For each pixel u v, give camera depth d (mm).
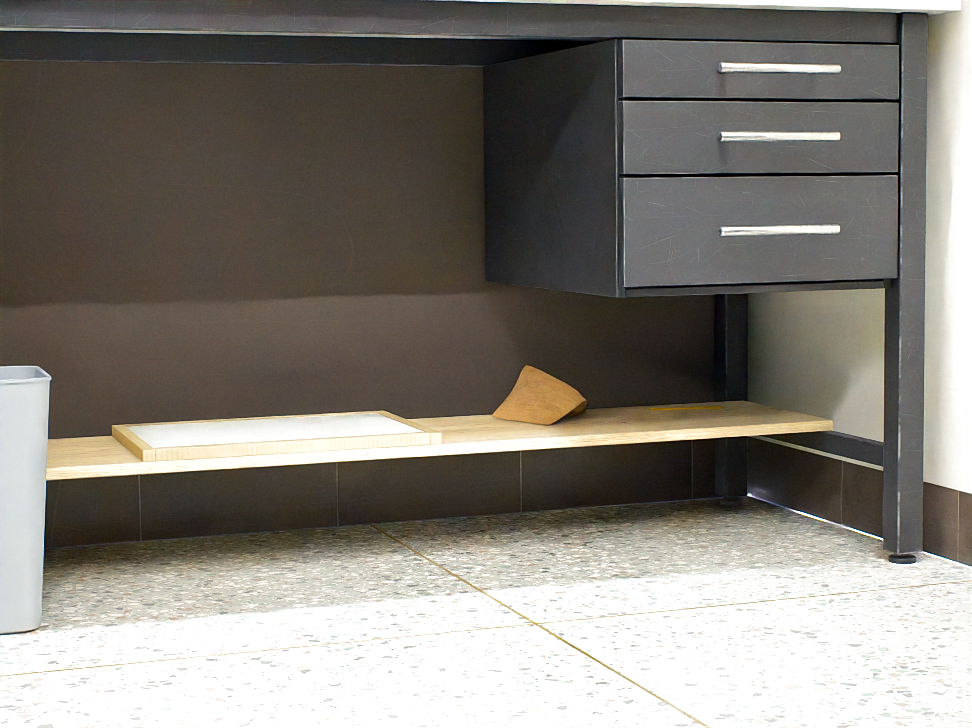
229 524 2709
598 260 2330
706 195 2291
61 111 2576
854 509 2684
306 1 2106
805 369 2803
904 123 2380
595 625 2117
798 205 2337
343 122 2718
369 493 2780
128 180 2616
